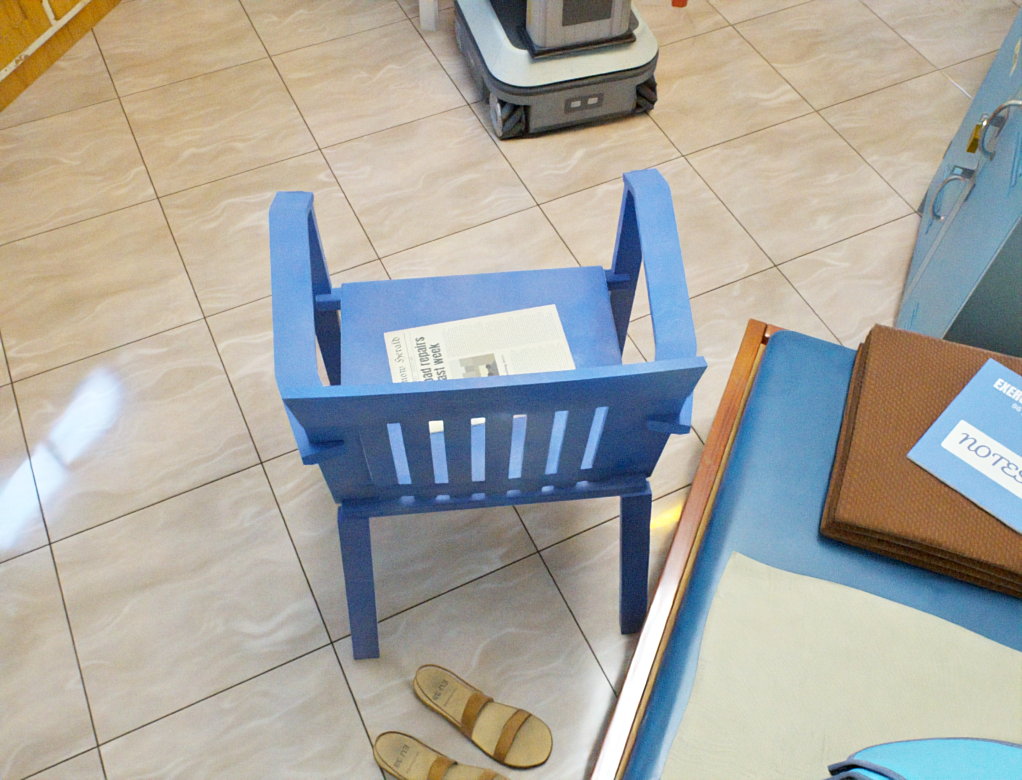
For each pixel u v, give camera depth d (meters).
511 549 1.773
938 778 0.957
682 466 1.878
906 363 1.316
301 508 1.814
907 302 1.940
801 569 1.227
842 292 2.136
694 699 1.130
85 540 1.769
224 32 2.623
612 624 1.695
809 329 2.075
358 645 1.613
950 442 1.231
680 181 2.326
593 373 1.003
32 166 2.318
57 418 1.917
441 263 2.165
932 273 1.772
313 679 1.632
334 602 1.710
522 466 1.243
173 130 2.398
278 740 1.575
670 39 2.638
